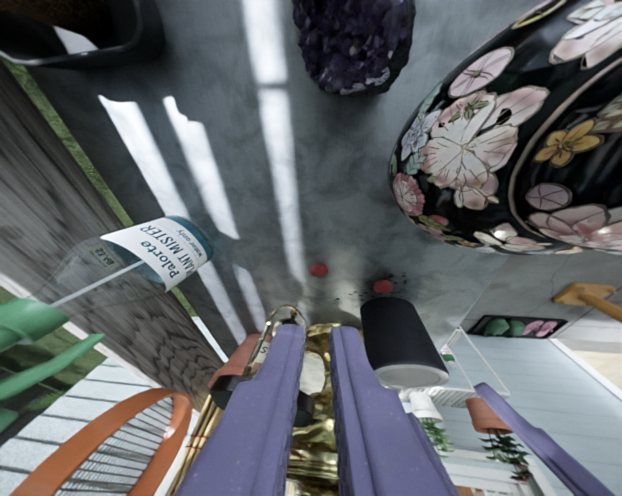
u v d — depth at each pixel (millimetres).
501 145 63
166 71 147
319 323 332
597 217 52
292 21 125
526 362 1432
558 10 55
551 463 101
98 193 216
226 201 209
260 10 124
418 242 215
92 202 211
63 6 109
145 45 121
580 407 1167
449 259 225
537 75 55
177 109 161
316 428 196
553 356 1471
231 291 303
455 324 296
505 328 1454
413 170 89
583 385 1278
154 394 230
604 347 1597
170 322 316
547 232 67
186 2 125
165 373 310
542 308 1406
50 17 111
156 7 124
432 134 77
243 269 270
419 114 86
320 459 186
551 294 1318
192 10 127
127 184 208
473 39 122
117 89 157
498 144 63
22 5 99
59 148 185
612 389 1243
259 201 205
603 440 1027
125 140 181
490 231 85
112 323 234
